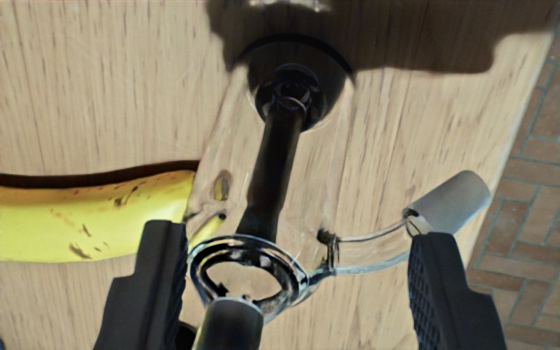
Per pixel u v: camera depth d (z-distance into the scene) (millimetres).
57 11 286
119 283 188
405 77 280
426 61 274
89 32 290
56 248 337
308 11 269
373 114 294
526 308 1816
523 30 260
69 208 331
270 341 406
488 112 285
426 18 263
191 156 325
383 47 273
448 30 265
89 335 431
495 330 182
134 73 300
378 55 276
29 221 335
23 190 346
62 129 326
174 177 321
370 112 294
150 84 302
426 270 200
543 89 1404
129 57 295
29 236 336
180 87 301
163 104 308
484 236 1679
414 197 320
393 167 310
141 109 312
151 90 304
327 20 270
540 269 1718
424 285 198
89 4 281
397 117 293
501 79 274
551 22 257
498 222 1643
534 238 1658
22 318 430
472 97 281
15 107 322
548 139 1477
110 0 279
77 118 321
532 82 274
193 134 316
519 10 255
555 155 1499
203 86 298
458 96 282
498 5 255
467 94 281
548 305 1795
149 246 201
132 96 308
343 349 400
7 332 443
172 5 276
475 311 186
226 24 278
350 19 268
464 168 305
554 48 1343
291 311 385
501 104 281
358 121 298
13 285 410
